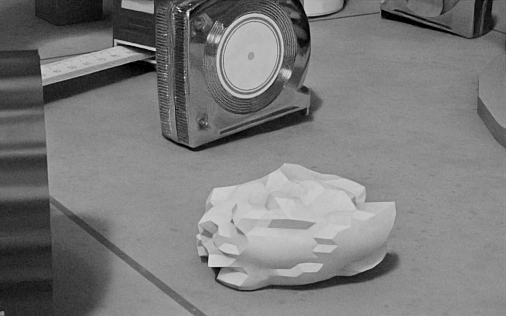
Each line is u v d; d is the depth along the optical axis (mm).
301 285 355
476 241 389
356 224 341
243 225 341
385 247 355
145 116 503
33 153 292
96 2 660
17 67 309
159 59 461
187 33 444
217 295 347
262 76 473
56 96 527
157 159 454
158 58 461
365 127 498
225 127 468
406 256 376
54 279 354
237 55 462
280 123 499
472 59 608
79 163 448
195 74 451
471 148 476
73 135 478
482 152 472
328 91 545
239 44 461
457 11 647
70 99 524
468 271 367
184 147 468
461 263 372
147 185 428
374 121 505
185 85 451
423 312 340
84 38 626
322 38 639
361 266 352
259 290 351
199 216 403
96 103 519
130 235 386
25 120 295
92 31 641
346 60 597
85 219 397
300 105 491
